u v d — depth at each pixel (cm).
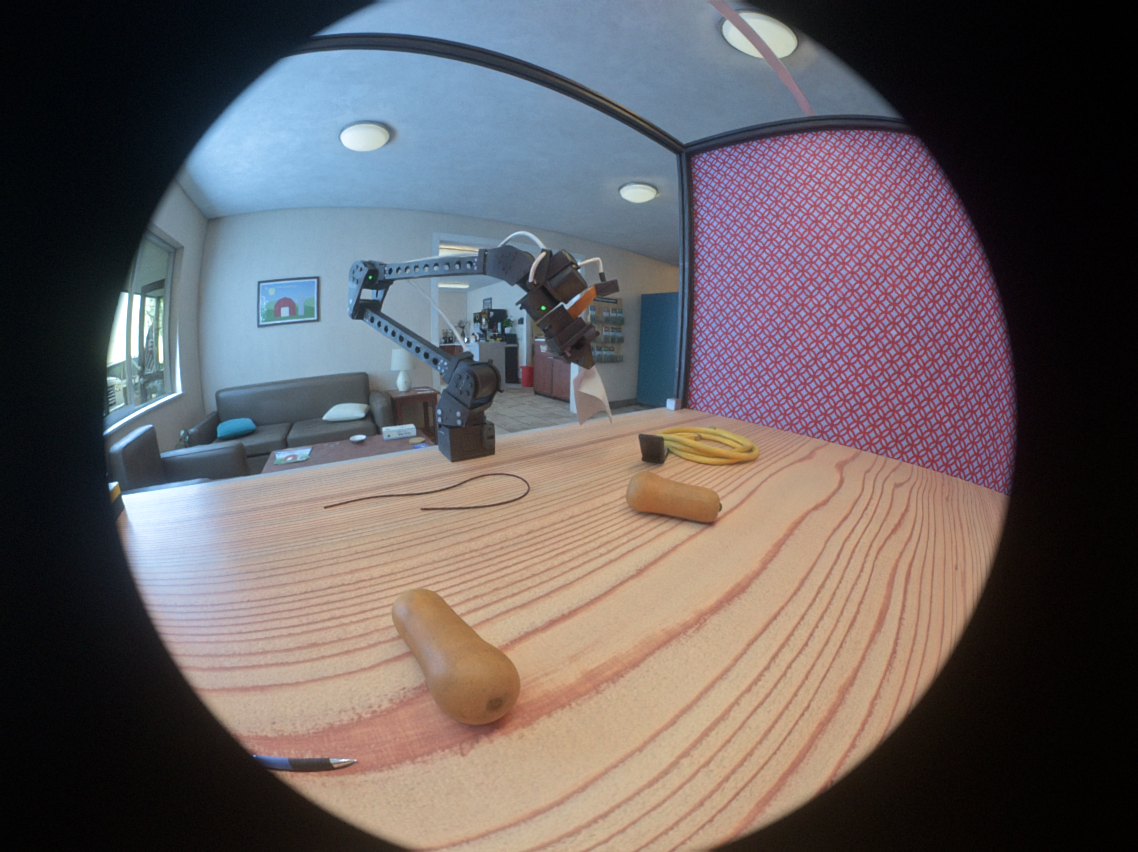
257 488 45.6
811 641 21.1
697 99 124.3
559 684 20.6
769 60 39.0
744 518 43.8
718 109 129.0
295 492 46.4
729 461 64.0
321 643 20.7
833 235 67.5
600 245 458.0
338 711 15.0
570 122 164.1
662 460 65.3
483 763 13.7
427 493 50.6
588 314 468.9
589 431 87.9
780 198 77.0
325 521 39.6
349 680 18.0
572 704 18.8
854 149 51.5
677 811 9.6
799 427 86.7
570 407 504.2
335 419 252.1
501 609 28.4
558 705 18.7
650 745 15.1
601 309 481.2
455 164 215.2
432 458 66.0
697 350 112.9
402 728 15.2
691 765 13.0
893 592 23.1
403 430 209.1
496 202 303.7
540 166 227.8
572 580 32.8
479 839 7.9
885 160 44.6
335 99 102.2
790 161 70.0
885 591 23.8
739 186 86.6
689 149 93.0
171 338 148.9
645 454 66.0
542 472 60.9
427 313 340.9
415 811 9.0
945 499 38.6
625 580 32.7
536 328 1183.6
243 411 227.3
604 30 80.1
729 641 23.4
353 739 13.1
